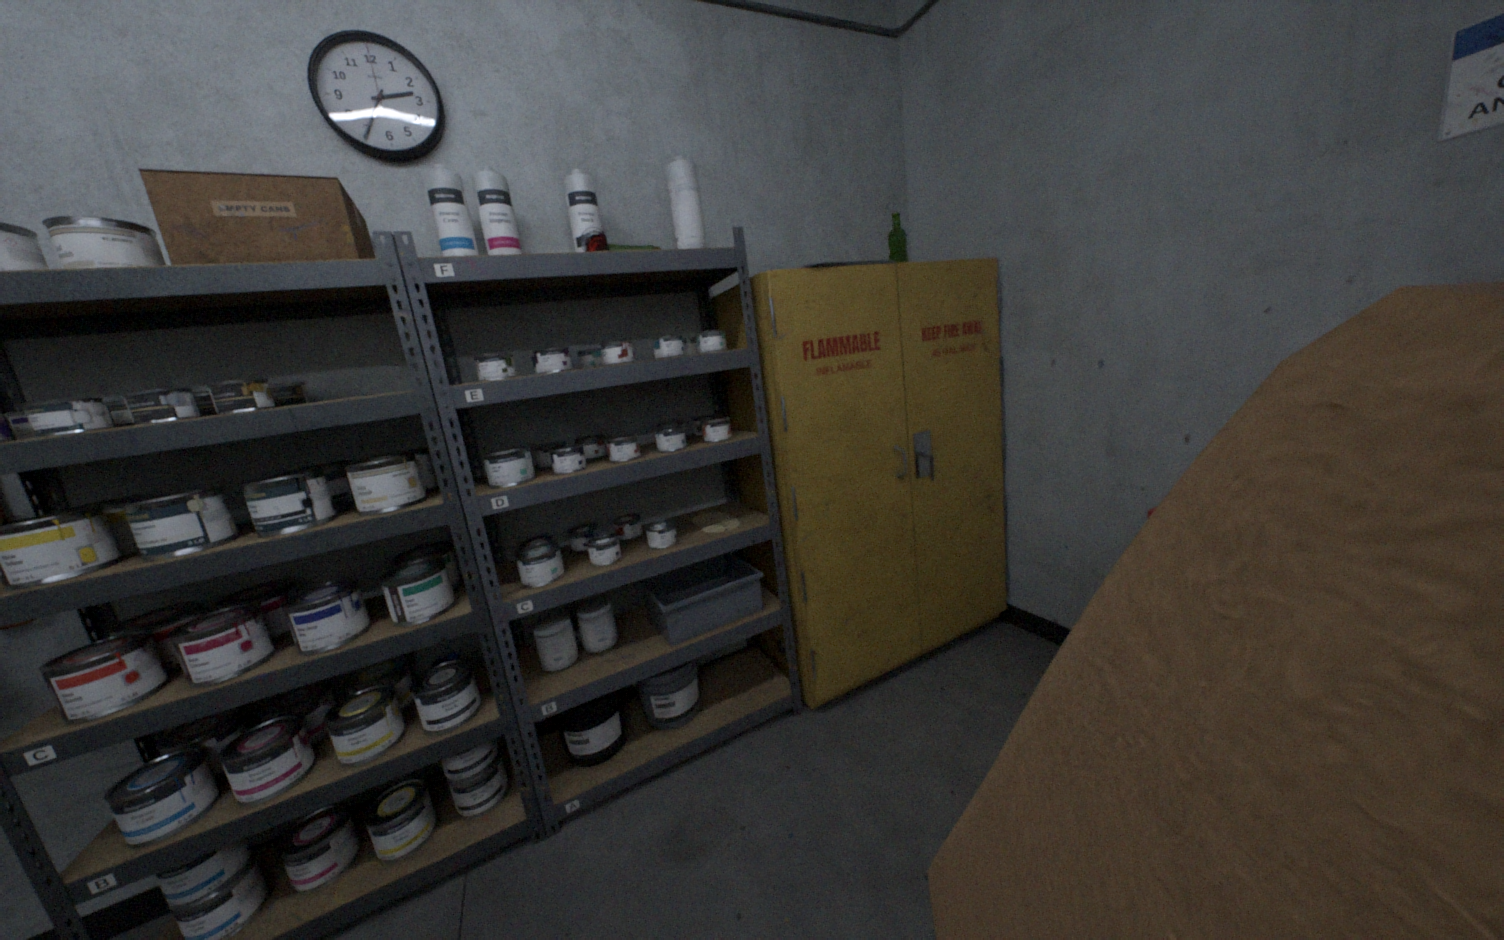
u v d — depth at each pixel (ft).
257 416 3.499
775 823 4.605
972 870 0.311
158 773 3.727
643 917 3.961
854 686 6.152
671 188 4.900
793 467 5.205
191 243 3.324
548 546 4.801
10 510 3.871
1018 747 0.198
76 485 4.009
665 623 5.231
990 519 6.699
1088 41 4.906
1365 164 3.550
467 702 4.471
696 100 5.801
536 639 5.037
